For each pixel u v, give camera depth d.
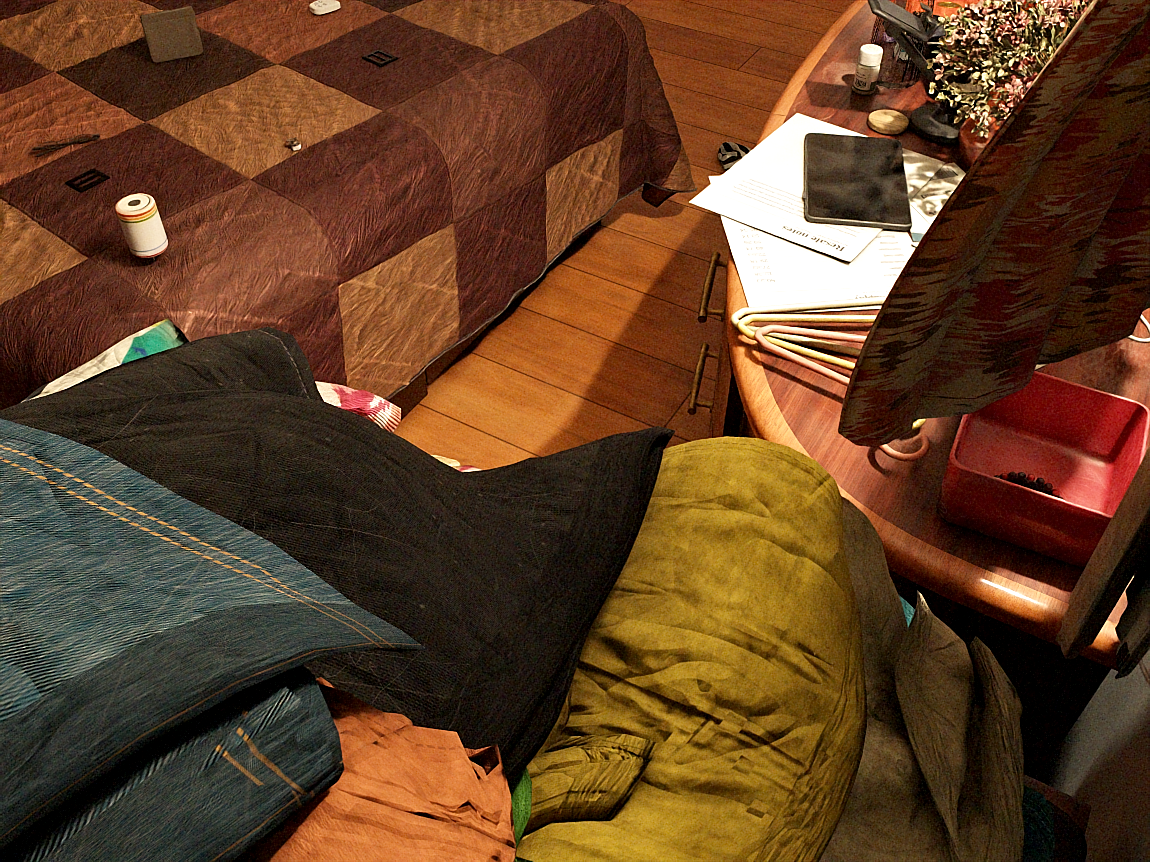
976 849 0.495
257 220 1.652
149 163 1.768
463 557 0.353
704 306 1.332
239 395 0.387
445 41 2.094
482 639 0.312
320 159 1.781
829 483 0.453
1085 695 0.920
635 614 0.407
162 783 0.182
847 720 0.414
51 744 0.187
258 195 1.705
